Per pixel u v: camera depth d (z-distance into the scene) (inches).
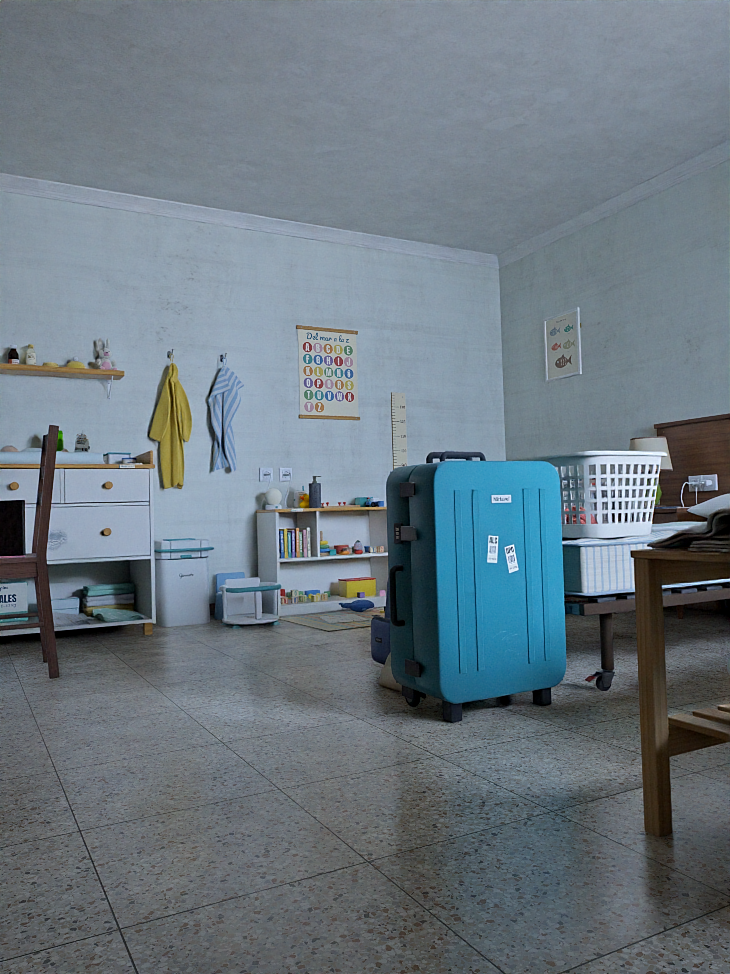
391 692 98.01
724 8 114.88
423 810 58.99
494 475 86.00
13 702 98.64
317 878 48.46
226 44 120.06
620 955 39.20
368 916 43.71
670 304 172.23
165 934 42.45
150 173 164.01
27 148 151.48
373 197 179.89
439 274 216.23
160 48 120.58
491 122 146.66
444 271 217.08
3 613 153.67
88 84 129.93
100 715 90.73
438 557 82.04
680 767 66.92
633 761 68.86
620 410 185.48
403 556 87.89
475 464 84.83
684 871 47.96
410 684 87.52
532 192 179.71
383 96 136.39
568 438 201.33
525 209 189.79
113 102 135.75
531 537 88.13
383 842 53.47
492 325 224.28
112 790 65.37
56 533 144.95
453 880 47.68
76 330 169.76
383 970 38.51
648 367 177.87
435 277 215.55
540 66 128.55
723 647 121.88
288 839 54.43
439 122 146.09
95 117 140.61
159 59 123.46
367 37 119.34
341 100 137.30
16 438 163.08
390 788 63.90
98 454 150.69
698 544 51.65
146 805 61.71
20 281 164.81
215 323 184.82
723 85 136.07
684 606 169.23
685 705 87.48
